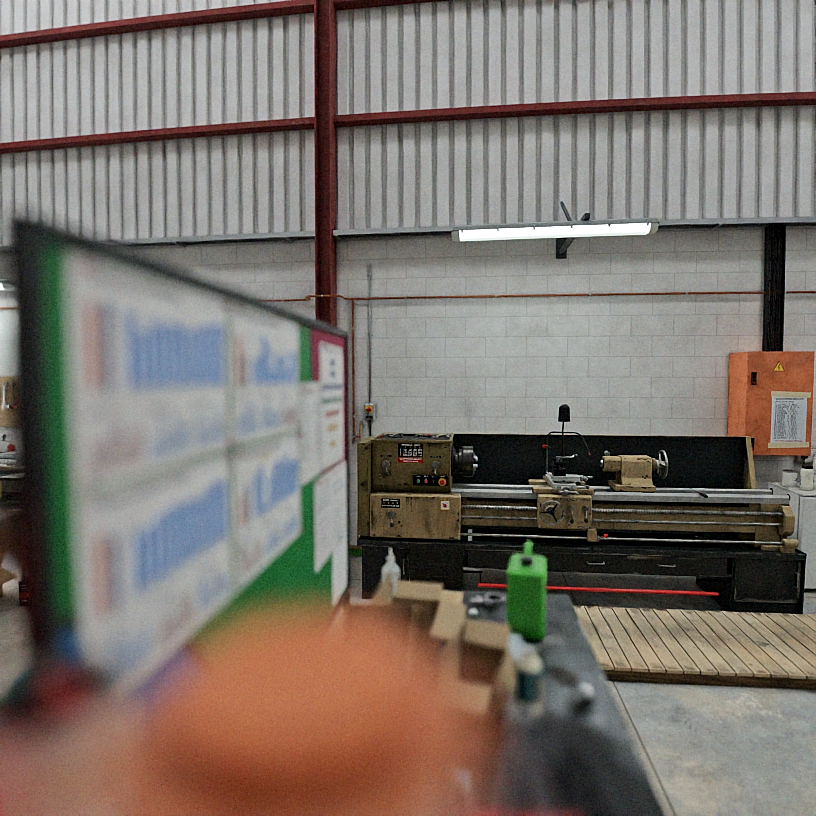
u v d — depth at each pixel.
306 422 1.536
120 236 5.627
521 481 4.673
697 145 4.859
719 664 3.008
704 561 3.829
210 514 0.965
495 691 1.249
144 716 0.210
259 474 1.192
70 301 0.619
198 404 0.921
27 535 0.566
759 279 4.827
